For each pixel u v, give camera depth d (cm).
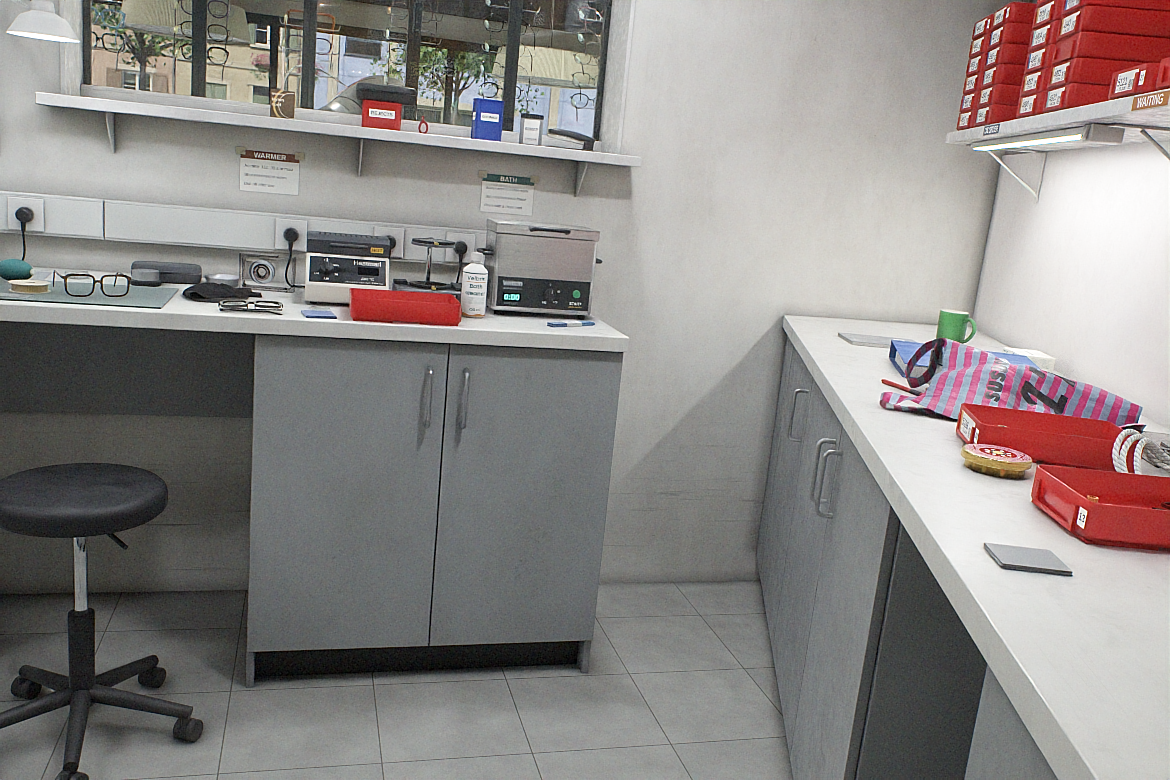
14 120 245.9
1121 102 168.7
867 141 306.8
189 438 274.6
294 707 231.1
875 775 156.1
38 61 244.3
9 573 270.6
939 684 152.0
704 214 298.5
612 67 293.5
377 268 243.5
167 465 274.8
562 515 246.1
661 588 319.6
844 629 170.9
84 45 263.6
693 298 303.9
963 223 322.4
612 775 217.4
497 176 279.6
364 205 272.3
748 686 262.3
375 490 232.2
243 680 240.4
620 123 285.1
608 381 241.0
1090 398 186.9
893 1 298.4
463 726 230.4
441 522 238.3
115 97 264.8
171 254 262.4
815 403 236.1
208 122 256.1
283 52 266.4
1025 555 111.0
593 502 247.5
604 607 301.3
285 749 214.8
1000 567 108.2
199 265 254.2
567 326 244.1
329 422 225.7
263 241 263.7
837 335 278.0
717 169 296.3
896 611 150.3
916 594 149.4
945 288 326.3
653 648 278.2
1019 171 300.9
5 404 258.9
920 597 149.4
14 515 186.2
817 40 295.0
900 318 324.5
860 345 262.9
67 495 194.5
